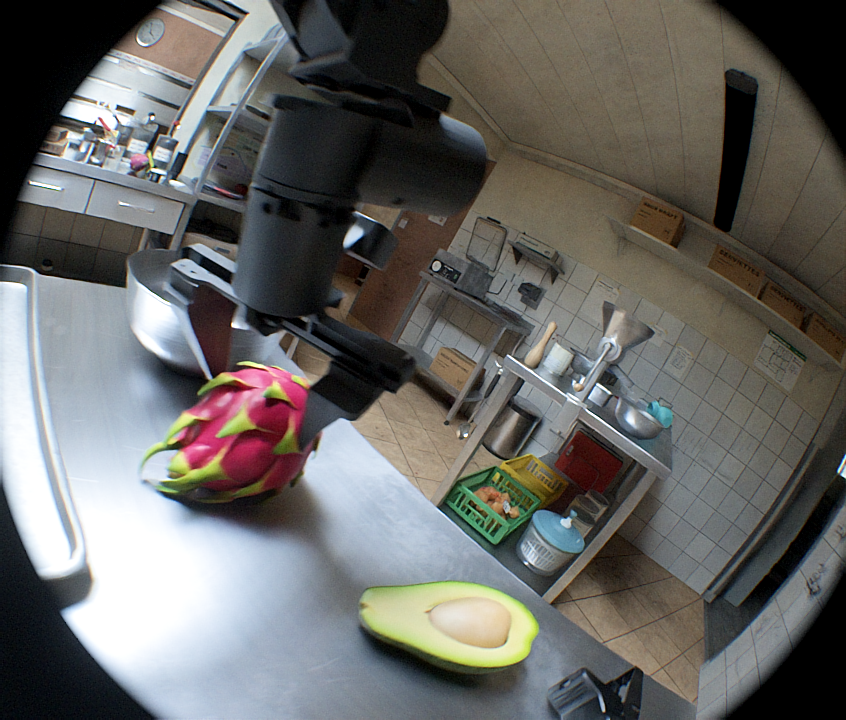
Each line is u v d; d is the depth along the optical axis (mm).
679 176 2150
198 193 1390
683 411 2579
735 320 2391
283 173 156
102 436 215
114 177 962
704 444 2465
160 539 184
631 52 1268
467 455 1519
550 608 312
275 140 151
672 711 207
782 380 2149
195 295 210
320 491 322
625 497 2754
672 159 2006
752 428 2264
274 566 223
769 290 1989
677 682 1278
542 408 3179
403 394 3249
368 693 167
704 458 2454
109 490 184
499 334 2915
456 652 190
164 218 1227
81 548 123
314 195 164
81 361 257
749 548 2119
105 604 120
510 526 1483
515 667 229
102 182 937
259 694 134
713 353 2478
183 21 2359
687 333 2597
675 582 2346
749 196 1718
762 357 2254
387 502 358
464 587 248
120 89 2359
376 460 416
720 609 2165
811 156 983
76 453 184
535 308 3264
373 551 288
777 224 1717
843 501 1133
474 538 1496
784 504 2011
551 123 2582
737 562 2154
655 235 2444
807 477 2126
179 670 119
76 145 1022
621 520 1191
